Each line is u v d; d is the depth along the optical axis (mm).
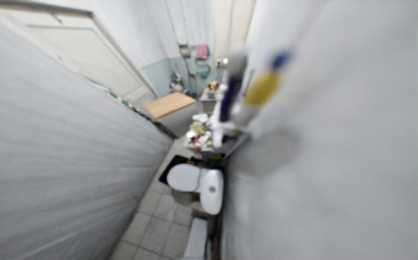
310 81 142
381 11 82
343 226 86
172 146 1797
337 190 94
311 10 169
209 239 801
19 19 642
